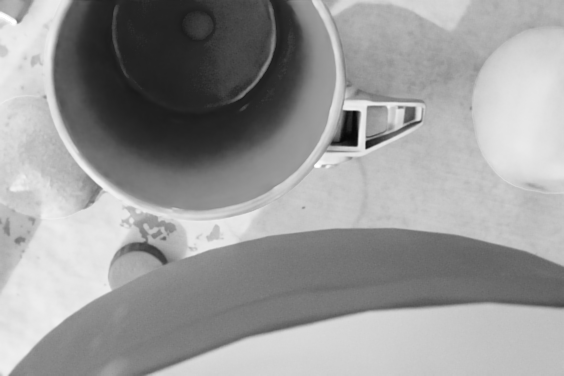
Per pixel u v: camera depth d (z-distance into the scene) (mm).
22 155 502
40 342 116
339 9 535
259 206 458
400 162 558
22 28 528
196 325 69
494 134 503
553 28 510
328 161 528
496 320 63
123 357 69
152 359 67
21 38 530
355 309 66
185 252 564
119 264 552
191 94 534
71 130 447
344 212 563
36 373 107
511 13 540
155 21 523
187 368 64
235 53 530
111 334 104
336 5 535
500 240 572
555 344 61
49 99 440
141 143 494
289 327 66
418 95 549
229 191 467
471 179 562
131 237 560
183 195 466
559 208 569
